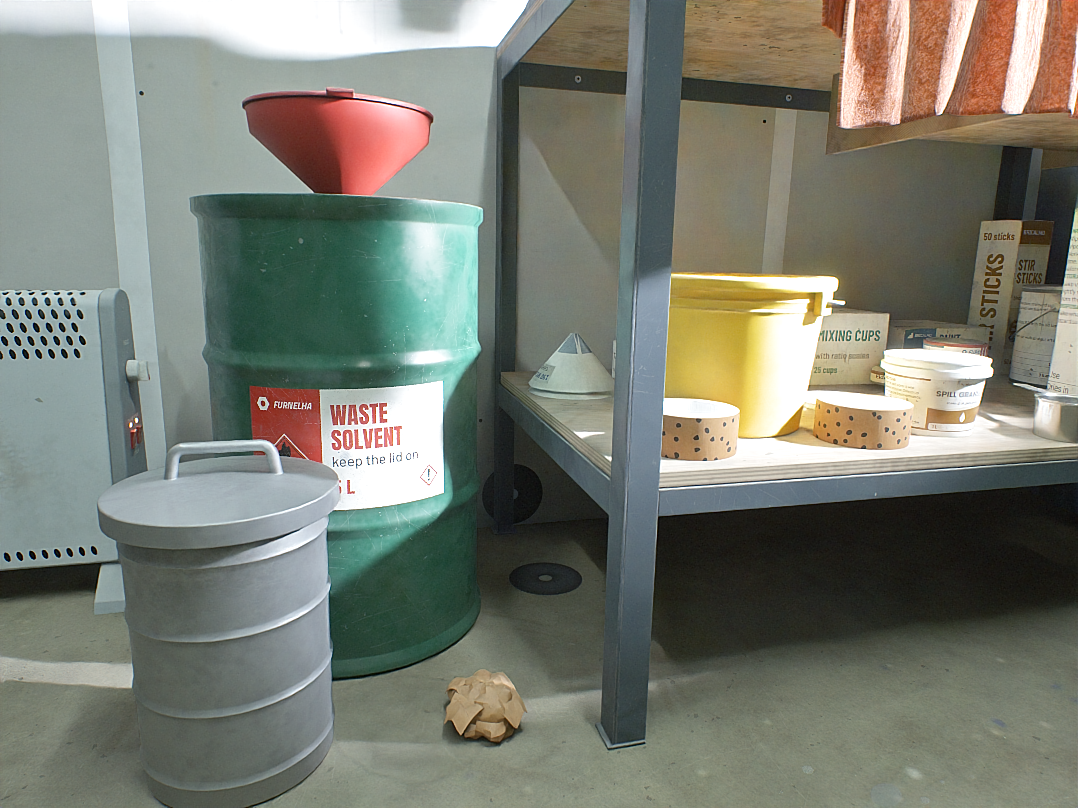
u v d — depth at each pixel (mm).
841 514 1548
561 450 950
